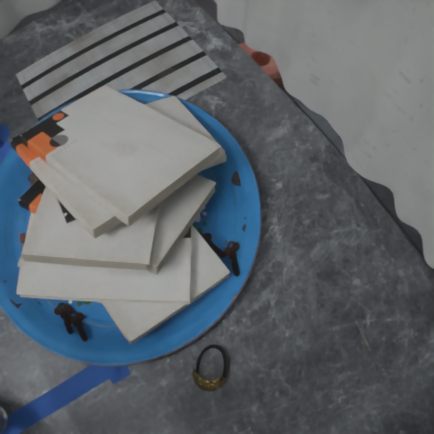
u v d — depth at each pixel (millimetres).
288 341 518
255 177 554
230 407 491
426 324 522
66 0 952
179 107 564
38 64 669
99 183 422
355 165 588
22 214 569
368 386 497
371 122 498
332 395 494
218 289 517
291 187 589
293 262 553
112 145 463
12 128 626
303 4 476
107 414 486
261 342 518
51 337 488
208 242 548
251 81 651
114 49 675
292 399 493
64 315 512
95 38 685
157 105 566
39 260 425
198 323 494
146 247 432
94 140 468
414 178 513
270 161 602
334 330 522
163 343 487
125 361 476
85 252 423
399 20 373
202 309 507
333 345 516
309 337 520
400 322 524
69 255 420
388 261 552
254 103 636
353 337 519
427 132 444
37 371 502
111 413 487
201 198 500
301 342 518
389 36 402
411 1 341
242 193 555
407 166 520
